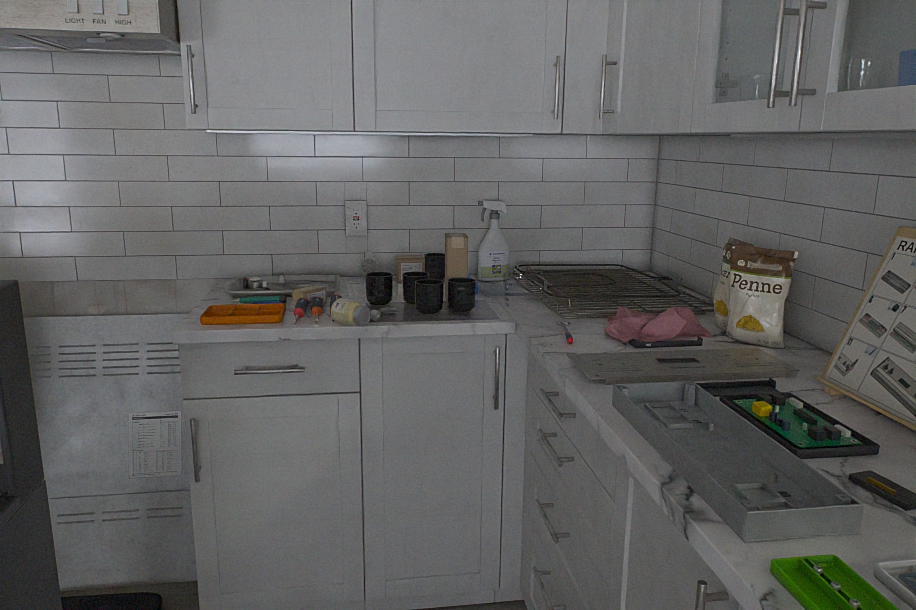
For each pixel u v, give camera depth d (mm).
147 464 2262
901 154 1354
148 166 2199
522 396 1910
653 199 2462
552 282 2263
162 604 2112
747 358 1481
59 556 2183
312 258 2337
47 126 2132
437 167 2329
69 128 2143
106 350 2267
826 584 729
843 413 1226
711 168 2070
